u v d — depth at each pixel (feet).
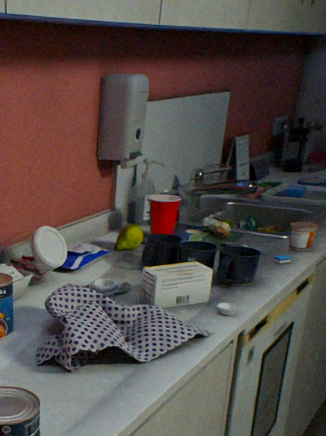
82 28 5.196
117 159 5.736
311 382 6.904
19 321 4.034
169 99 6.677
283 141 10.488
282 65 9.453
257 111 9.113
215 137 7.970
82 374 3.318
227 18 4.916
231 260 4.514
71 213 5.752
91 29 5.303
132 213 6.629
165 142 6.859
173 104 6.783
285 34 9.100
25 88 4.784
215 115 7.788
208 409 4.050
